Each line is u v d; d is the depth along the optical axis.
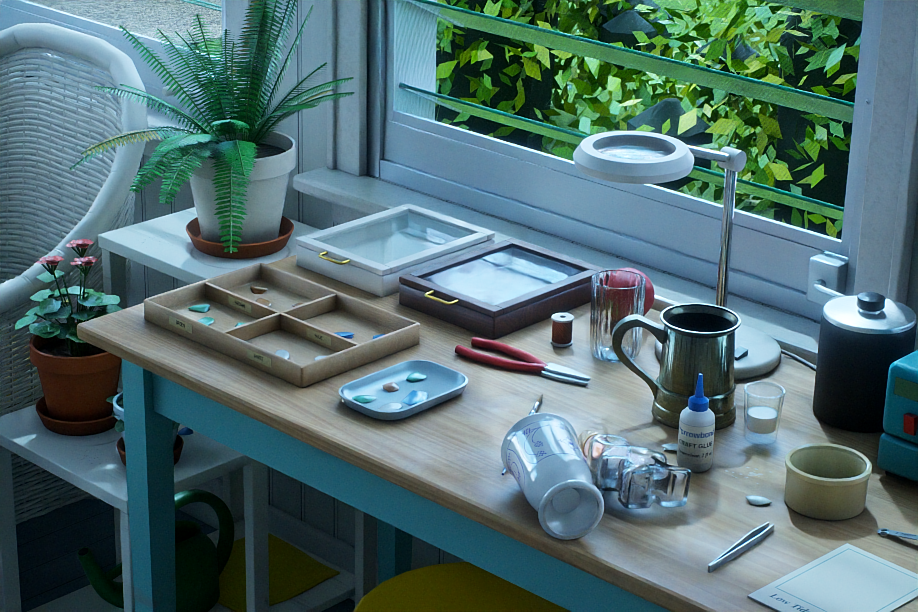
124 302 3.083
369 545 3.164
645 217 2.756
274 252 2.979
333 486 2.359
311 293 2.631
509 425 2.298
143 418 2.574
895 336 2.258
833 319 2.277
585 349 2.510
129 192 3.163
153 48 3.426
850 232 2.530
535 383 2.409
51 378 2.910
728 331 2.260
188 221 3.104
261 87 2.946
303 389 2.378
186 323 2.506
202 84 2.989
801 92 2.557
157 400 2.565
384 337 2.463
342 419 2.303
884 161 2.433
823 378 2.308
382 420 2.303
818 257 2.548
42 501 3.192
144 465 2.600
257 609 3.014
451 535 2.234
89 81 3.335
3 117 3.498
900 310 2.304
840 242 2.545
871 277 2.489
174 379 2.434
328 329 2.540
